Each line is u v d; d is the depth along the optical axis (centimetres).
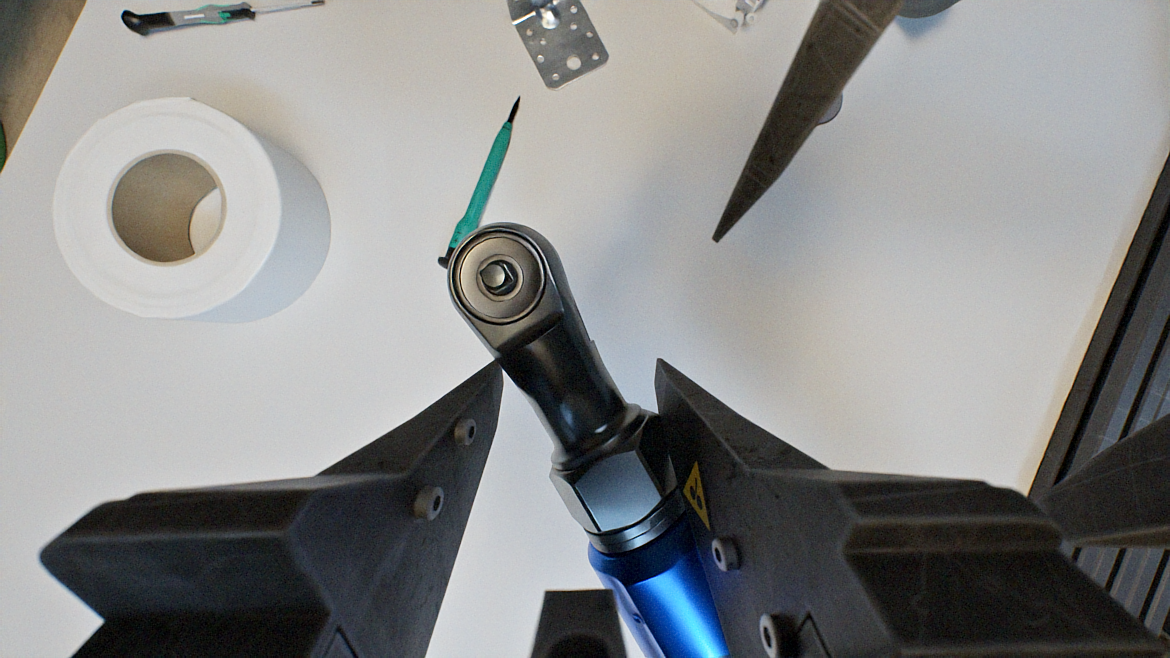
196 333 32.4
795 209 32.8
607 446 10.5
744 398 32.4
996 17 33.4
